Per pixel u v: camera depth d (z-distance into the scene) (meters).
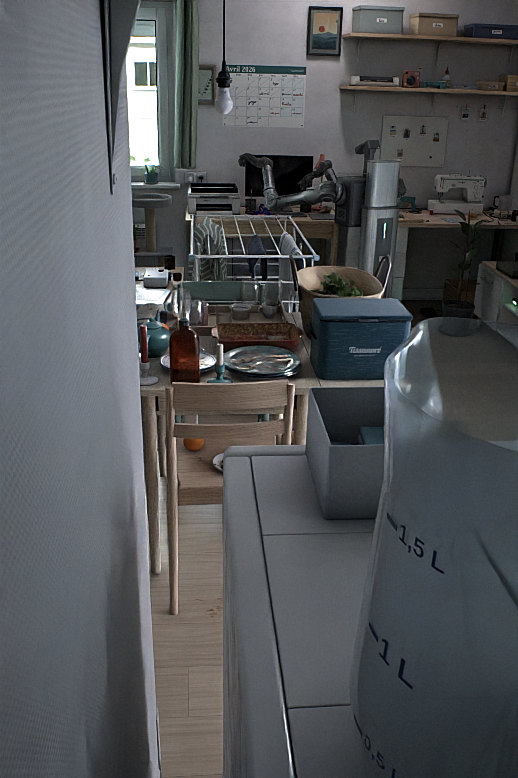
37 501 0.232
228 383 2.094
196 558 2.684
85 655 0.321
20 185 0.213
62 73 0.280
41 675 0.232
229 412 2.369
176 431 2.172
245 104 5.212
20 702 0.204
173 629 2.334
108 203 0.426
